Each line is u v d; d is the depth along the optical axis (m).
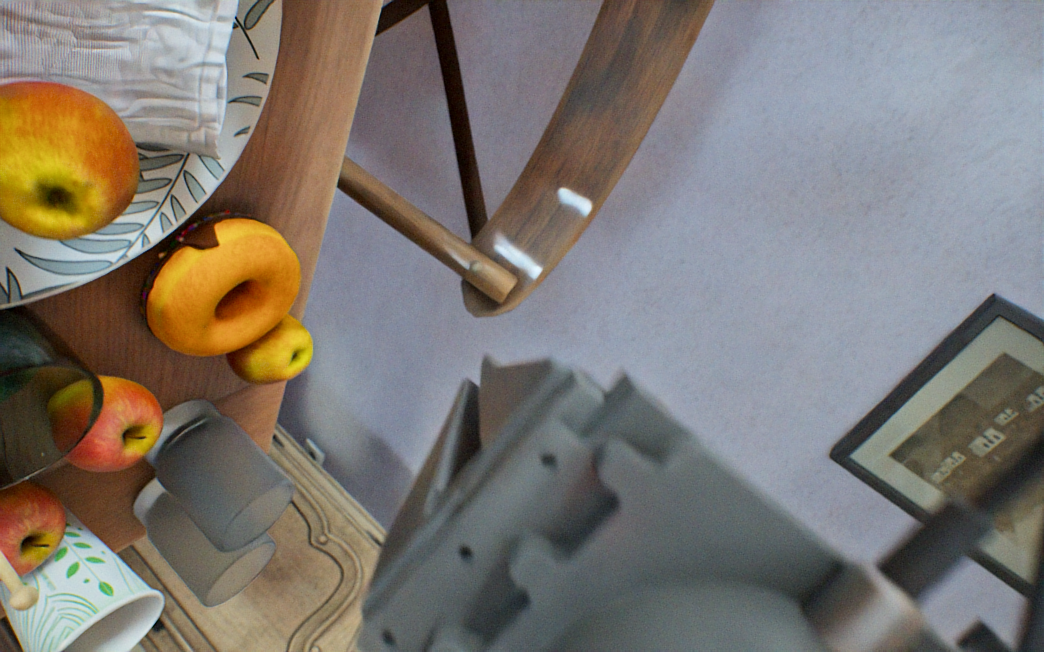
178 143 0.316
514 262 0.671
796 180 0.934
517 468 0.091
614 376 1.215
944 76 0.802
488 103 1.190
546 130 0.636
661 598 0.086
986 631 0.105
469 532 0.094
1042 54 0.746
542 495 0.092
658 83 0.579
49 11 0.240
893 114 0.844
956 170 0.824
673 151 1.022
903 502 0.953
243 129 0.349
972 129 0.802
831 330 0.969
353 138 1.414
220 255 0.368
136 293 0.389
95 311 0.373
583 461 0.091
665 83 0.577
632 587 0.089
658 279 1.104
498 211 0.671
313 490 1.411
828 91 0.877
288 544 1.295
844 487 1.030
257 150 0.395
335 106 0.426
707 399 1.120
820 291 0.961
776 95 0.915
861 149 0.876
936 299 0.880
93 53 0.261
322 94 0.410
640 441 0.090
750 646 0.076
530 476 0.092
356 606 1.240
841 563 0.088
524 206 0.664
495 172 1.228
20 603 0.313
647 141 1.041
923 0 0.791
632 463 0.085
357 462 1.782
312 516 1.366
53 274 0.314
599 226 1.137
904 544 0.083
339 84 0.416
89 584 0.392
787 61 0.894
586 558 0.088
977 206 0.823
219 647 1.097
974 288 0.851
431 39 1.219
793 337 1.004
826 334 0.975
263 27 0.322
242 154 0.388
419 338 1.488
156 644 1.058
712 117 0.973
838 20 0.847
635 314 1.149
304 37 0.371
